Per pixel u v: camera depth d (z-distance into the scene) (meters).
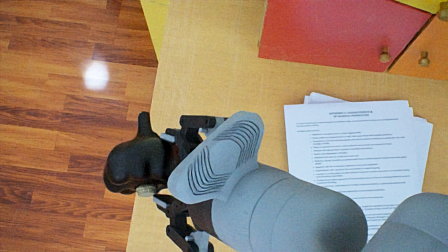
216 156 0.380
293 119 0.847
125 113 1.657
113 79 1.687
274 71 0.892
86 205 1.575
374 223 0.804
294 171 0.824
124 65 1.701
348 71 0.895
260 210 0.362
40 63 1.696
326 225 0.326
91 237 1.550
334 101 0.869
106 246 1.544
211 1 0.925
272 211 0.352
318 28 0.743
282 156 0.852
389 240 0.278
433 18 0.680
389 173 0.826
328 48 0.803
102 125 1.644
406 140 0.841
